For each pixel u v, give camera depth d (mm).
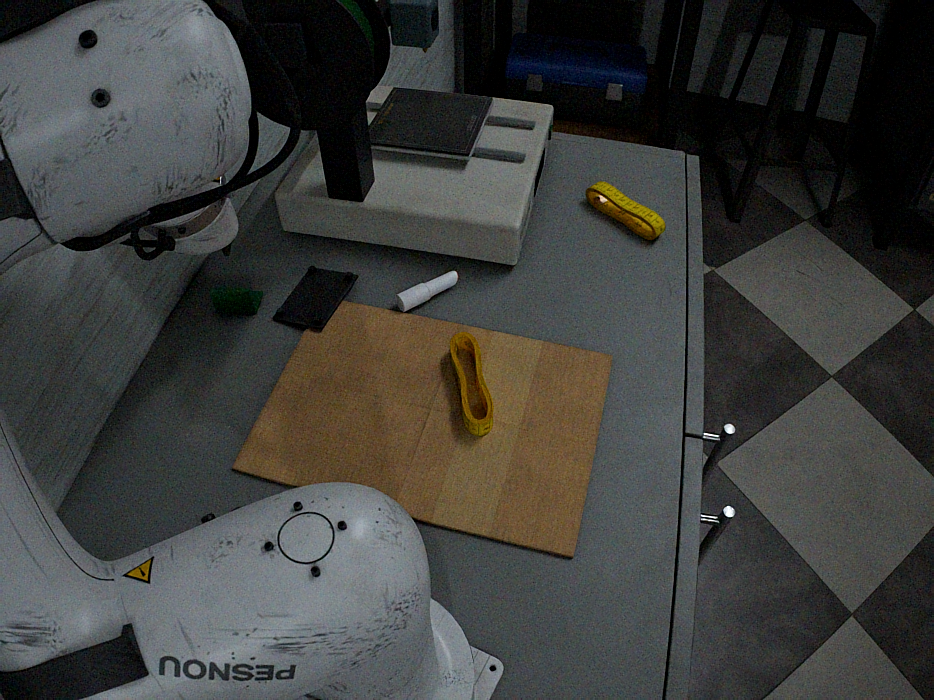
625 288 718
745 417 1512
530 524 548
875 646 1162
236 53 227
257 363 659
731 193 2027
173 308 711
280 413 617
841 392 1550
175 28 203
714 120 2295
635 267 738
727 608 1236
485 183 731
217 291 676
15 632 198
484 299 709
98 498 565
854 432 1478
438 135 758
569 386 633
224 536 247
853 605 1220
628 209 764
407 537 262
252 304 688
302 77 562
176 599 228
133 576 235
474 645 491
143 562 241
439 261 745
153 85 202
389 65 1267
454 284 713
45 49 190
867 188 2071
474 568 529
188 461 590
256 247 765
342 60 522
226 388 641
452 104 801
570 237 769
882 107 1964
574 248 757
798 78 2121
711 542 644
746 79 2182
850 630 1188
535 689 469
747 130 2262
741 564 1291
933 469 1405
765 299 1744
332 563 241
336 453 591
